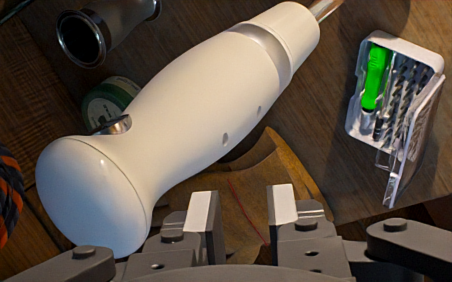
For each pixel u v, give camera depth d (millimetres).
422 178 798
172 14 873
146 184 442
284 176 852
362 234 1322
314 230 178
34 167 989
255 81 510
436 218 1307
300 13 571
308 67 808
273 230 188
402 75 733
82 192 428
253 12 810
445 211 1290
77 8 953
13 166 785
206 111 480
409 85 724
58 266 171
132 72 957
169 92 480
